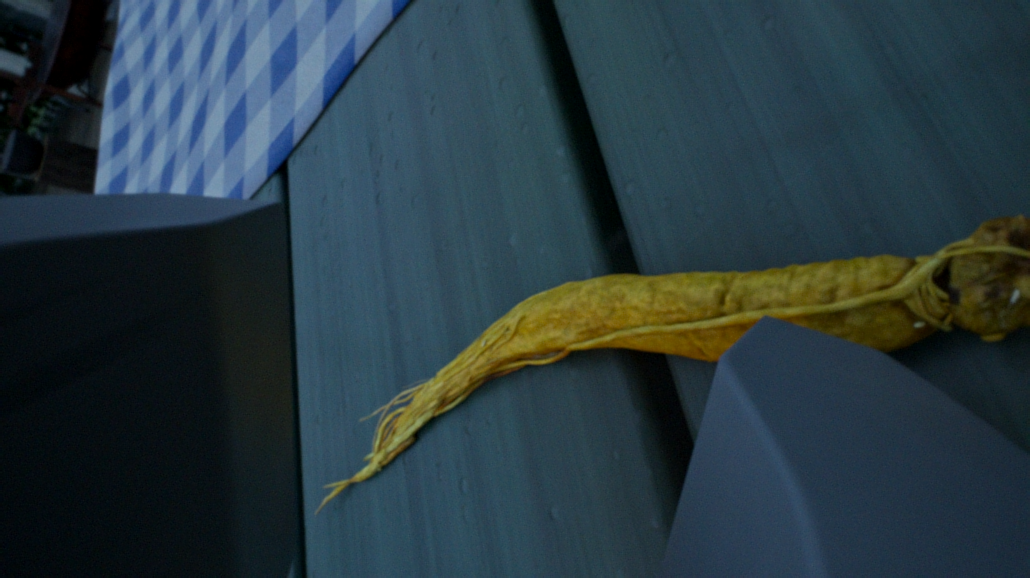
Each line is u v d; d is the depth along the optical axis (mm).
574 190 155
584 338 128
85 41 3070
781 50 122
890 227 103
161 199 72
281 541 98
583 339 128
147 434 58
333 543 198
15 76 2949
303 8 294
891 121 106
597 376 139
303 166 265
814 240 111
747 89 126
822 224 111
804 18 120
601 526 131
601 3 159
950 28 102
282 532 98
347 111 246
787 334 60
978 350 92
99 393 53
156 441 60
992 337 83
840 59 114
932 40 104
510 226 167
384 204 214
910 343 91
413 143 208
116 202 66
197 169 361
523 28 179
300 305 243
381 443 184
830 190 111
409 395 185
